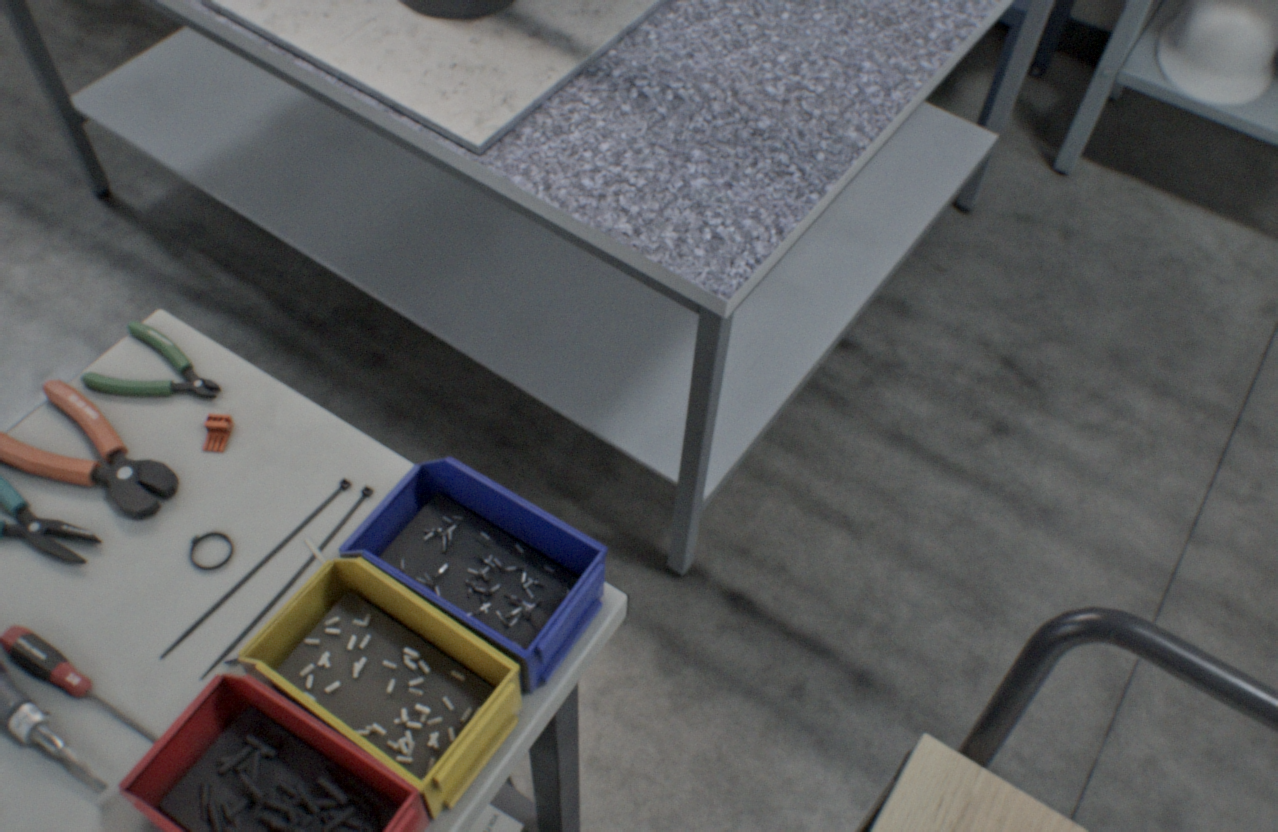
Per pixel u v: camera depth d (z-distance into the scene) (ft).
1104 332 7.518
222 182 6.949
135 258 7.555
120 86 7.432
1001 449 6.928
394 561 3.031
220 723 2.786
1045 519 6.647
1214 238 8.081
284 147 7.154
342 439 3.325
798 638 6.141
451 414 6.916
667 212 4.585
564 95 4.985
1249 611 6.347
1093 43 9.052
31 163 8.042
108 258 7.545
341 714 2.781
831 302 6.574
